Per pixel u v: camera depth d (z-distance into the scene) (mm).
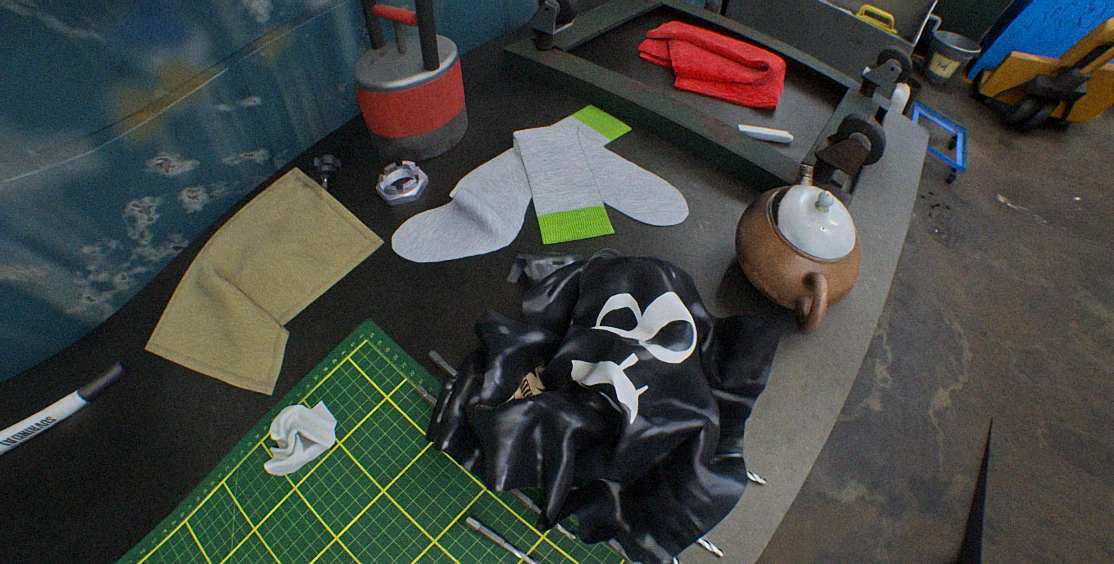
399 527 300
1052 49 2185
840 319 393
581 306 349
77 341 374
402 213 460
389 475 320
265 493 305
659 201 464
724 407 346
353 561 283
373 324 388
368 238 441
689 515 271
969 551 937
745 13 1170
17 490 295
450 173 490
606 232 442
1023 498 1001
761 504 309
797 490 313
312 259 428
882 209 473
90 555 269
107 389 340
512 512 308
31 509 287
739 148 471
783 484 316
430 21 384
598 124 531
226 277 405
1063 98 1944
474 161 500
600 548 295
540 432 288
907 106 1825
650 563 288
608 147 512
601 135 520
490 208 432
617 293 336
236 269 413
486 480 274
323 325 390
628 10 650
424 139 480
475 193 470
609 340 307
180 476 306
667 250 434
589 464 293
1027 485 1026
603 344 309
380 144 488
